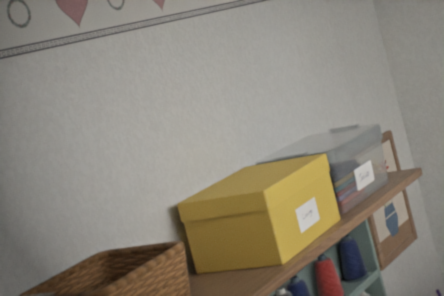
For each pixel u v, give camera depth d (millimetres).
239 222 1681
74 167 1571
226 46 2034
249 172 1881
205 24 1982
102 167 1629
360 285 2161
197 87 1913
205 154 1892
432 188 2746
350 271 2216
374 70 2658
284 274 1612
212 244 1717
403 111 2752
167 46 1854
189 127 1864
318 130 2311
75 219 1550
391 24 2725
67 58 1608
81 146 1595
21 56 1517
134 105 1733
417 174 2175
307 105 2289
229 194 1690
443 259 2767
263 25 2185
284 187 1703
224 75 2006
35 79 1535
